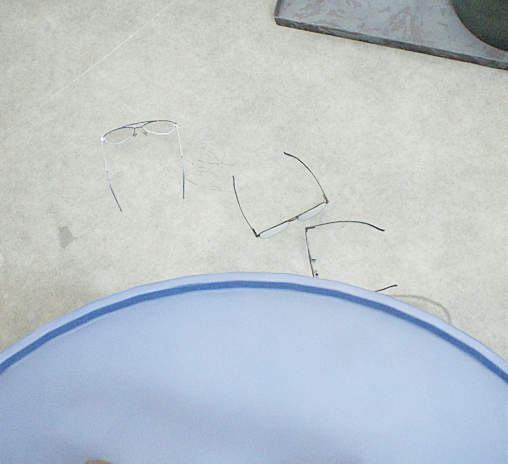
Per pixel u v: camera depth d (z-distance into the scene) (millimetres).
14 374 719
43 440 699
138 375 714
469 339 698
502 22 1747
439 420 689
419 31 1854
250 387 706
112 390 711
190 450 691
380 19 1869
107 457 692
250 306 730
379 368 706
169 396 707
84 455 693
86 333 729
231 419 698
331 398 700
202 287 732
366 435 688
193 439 694
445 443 682
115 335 727
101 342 725
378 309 721
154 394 708
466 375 700
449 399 694
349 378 704
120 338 726
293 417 696
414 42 1845
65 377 716
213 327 725
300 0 1896
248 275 726
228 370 712
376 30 1860
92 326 730
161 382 711
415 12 1871
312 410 697
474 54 1828
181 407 703
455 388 697
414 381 701
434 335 712
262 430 694
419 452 681
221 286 732
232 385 707
